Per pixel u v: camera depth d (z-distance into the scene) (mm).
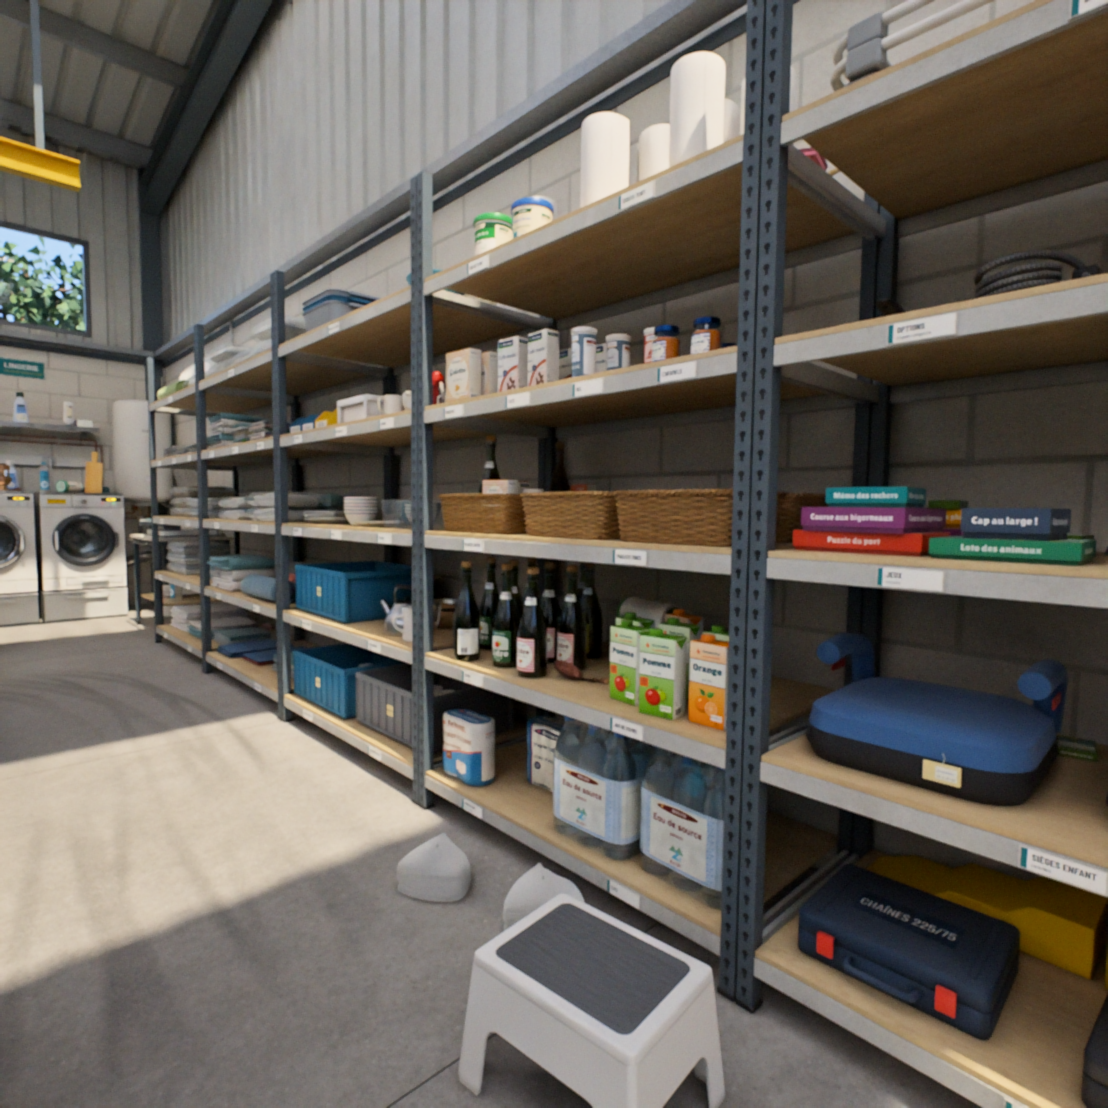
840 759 1229
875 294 1636
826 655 1348
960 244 1541
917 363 1377
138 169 6435
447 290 2301
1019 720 1162
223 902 1672
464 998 1353
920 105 1153
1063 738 1353
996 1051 1073
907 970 1168
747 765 1305
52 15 4732
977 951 1190
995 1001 1108
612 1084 954
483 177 2816
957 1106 1118
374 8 3521
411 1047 1229
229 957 1469
